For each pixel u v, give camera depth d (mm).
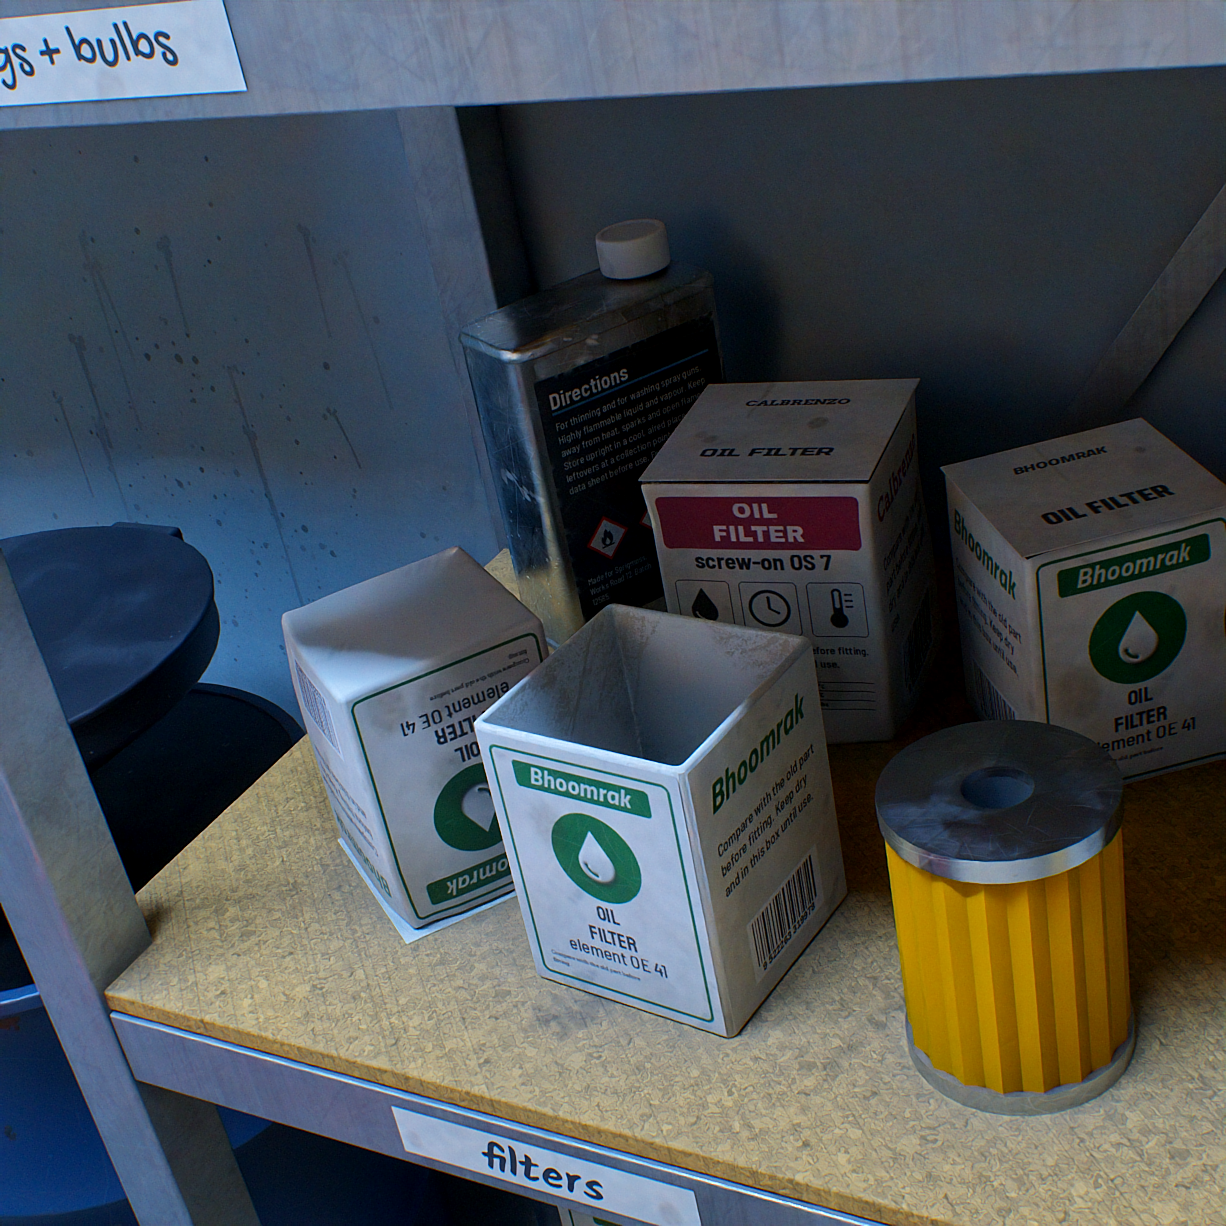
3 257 1107
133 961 718
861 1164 560
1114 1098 565
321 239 979
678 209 864
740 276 866
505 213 893
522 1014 649
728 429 750
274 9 425
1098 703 676
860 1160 562
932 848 528
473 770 678
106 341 1101
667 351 819
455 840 687
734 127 828
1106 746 686
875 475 696
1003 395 832
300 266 996
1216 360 776
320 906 727
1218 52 330
